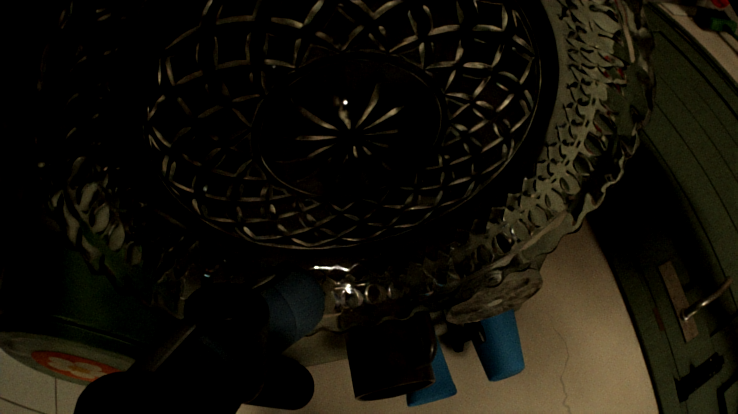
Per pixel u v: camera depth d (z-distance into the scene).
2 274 0.206
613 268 0.554
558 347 0.521
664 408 0.404
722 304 0.469
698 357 0.434
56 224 0.184
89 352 0.181
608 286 0.548
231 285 0.067
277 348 0.066
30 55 0.079
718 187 0.588
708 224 0.557
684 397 0.395
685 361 0.441
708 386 0.399
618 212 0.615
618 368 0.475
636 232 0.586
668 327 0.483
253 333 0.058
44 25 0.082
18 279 0.161
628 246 0.574
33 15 0.073
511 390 0.505
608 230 0.586
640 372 0.459
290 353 0.486
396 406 0.528
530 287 0.320
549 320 0.546
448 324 0.443
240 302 0.063
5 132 0.079
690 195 0.600
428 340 0.309
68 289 0.177
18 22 0.065
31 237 0.180
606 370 0.480
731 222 0.540
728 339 0.424
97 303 0.190
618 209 0.618
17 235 0.177
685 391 0.399
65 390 0.320
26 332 0.145
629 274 0.537
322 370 0.577
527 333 0.544
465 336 0.425
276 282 0.071
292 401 0.452
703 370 0.417
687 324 0.469
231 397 0.050
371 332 0.340
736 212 0.545
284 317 0.067
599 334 0.513
